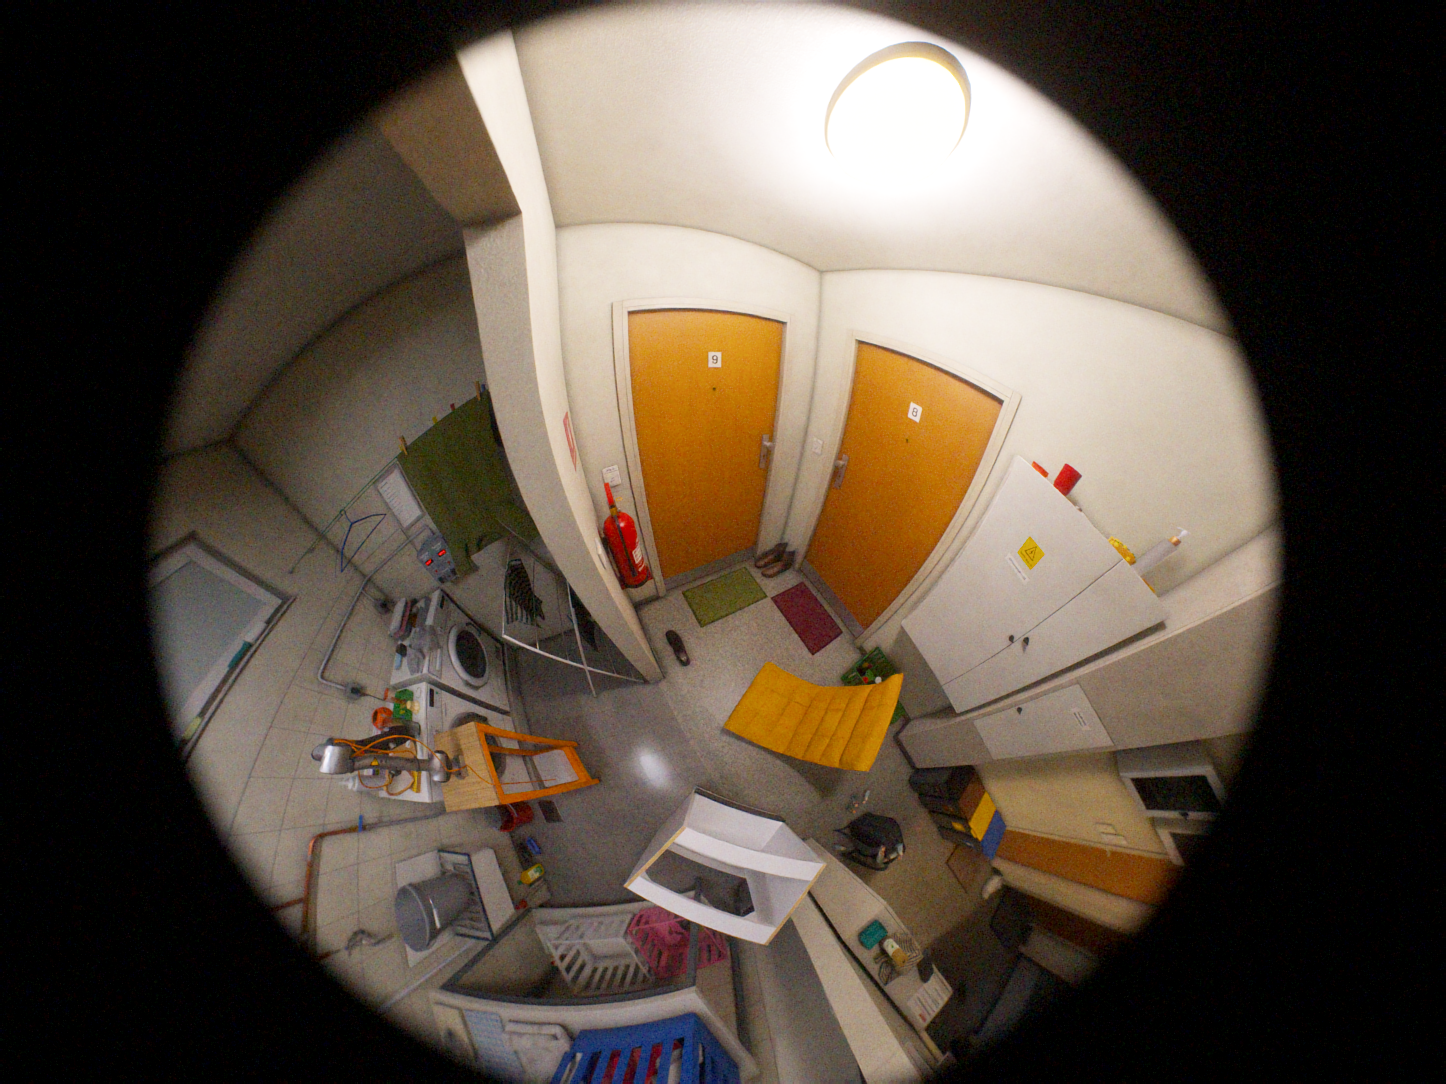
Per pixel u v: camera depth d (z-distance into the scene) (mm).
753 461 1511
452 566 725
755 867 253
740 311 688
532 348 197
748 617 1892
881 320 495
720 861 470
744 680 1558
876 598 1424
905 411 755
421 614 586
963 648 616
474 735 352
